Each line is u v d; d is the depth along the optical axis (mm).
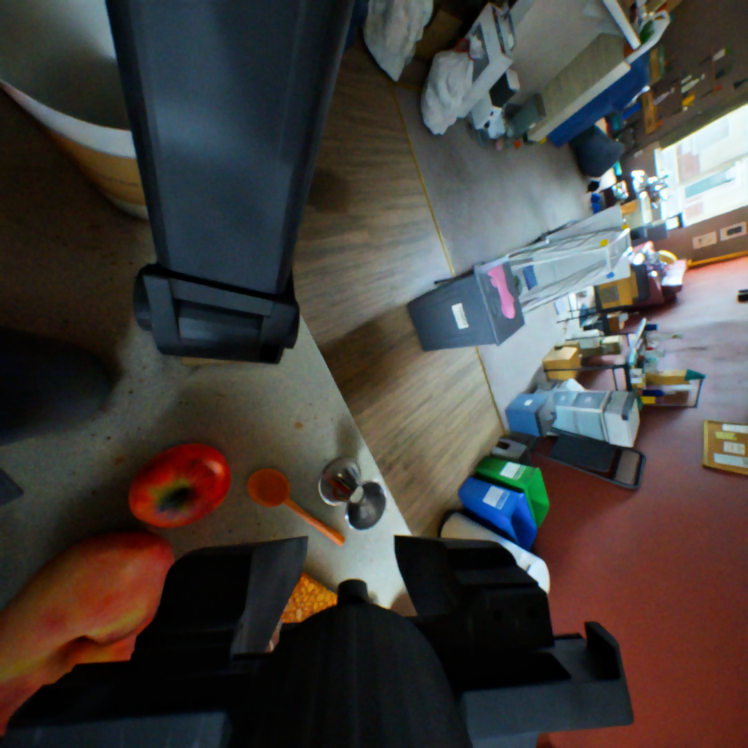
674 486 1597
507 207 2430
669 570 1260
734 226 4668
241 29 54
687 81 4377
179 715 56
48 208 179
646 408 2271
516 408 2195
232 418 241
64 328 181
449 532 1626
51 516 175
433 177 1796
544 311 2856
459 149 1997
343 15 57
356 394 1353
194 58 56
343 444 310
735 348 2498
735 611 1065
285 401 271
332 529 287
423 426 1644
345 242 1347
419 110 1735
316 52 60
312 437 287
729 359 2397
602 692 65
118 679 64
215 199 78
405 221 1616
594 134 3429
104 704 60
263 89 62
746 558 1190
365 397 1386
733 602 1089
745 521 1309
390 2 1259
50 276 178
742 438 1682
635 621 1155
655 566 1295
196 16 52
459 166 1988
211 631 70
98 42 144
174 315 103
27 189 174
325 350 1256
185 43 54
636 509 1568
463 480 1871
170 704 62
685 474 1635
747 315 2908
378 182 1497
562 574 1425
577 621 1231
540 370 2735
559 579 1410
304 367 284
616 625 1167
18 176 172
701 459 1678
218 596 78
